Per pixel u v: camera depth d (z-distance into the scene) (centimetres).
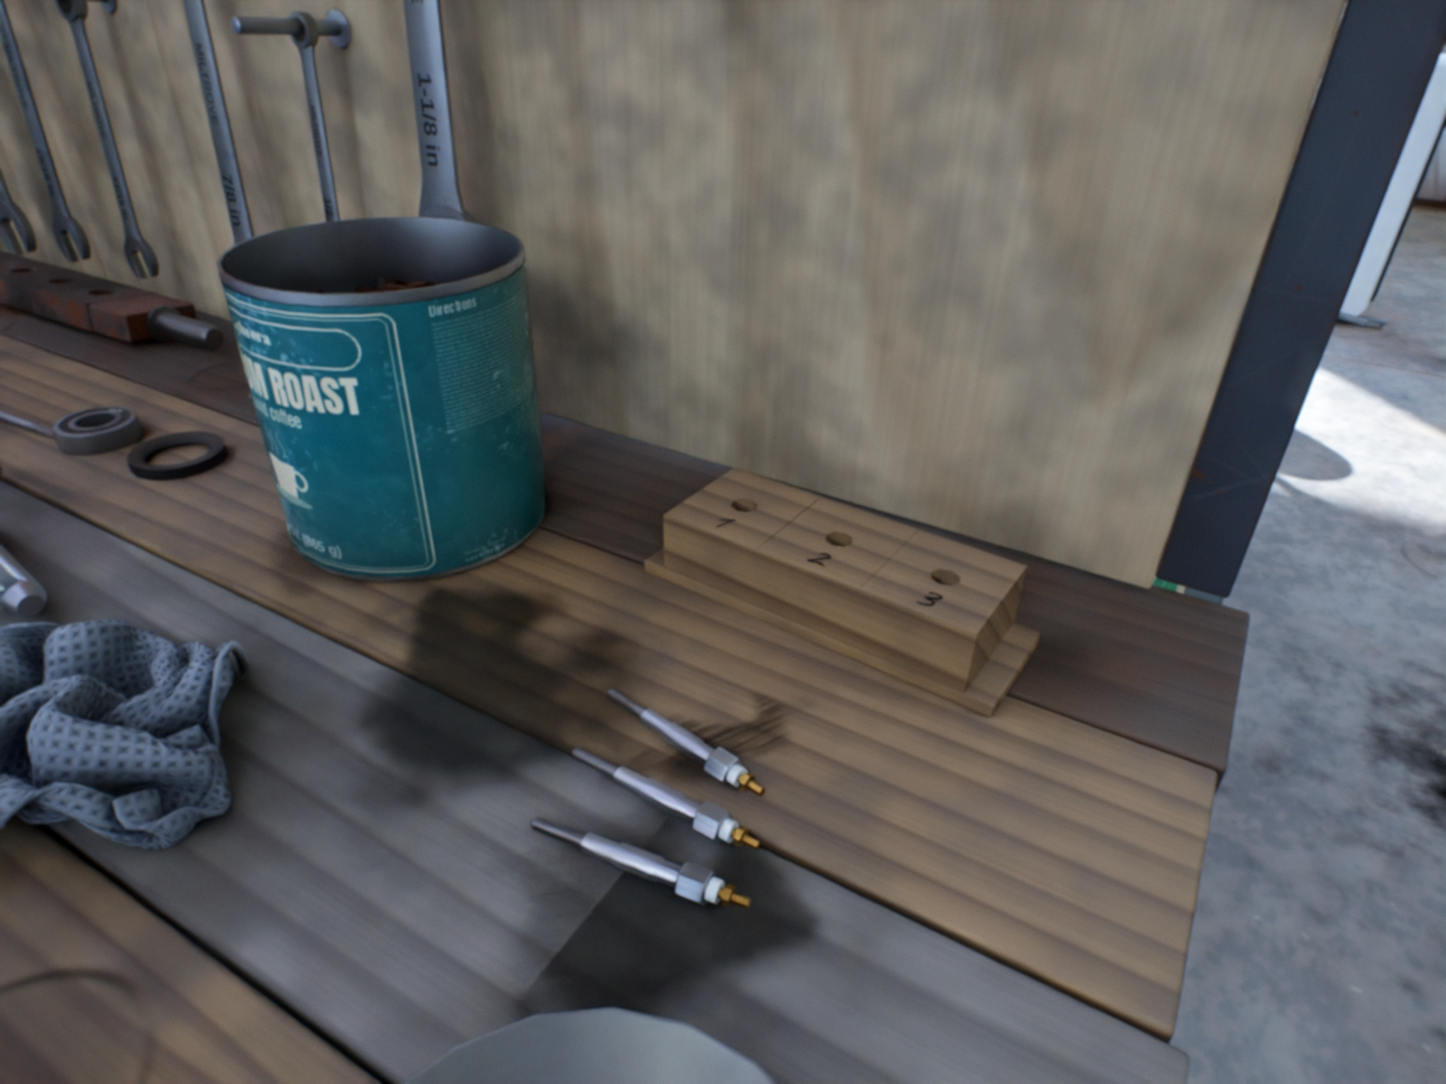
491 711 42.9
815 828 37.7
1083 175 44.6
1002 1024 30.9
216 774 37.5
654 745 41.4
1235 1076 118.7
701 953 32.7
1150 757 41.6
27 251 90.8
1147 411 48.1
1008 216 47.2
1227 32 39.3
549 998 31.3
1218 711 44.4
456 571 52.2
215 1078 28.7
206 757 37.3
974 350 51.3
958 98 45.9
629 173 57.4
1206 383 46.1
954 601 44.0
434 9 54.6
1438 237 518.8
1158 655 48.0
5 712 36.2
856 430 57.5
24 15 81.2
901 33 45.9
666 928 33.5
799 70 49.2
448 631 48.0
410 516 49.3
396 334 44.2
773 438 61.0
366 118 66.3
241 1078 28.7
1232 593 212.2
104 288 86.0
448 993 31.3
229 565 52.7
